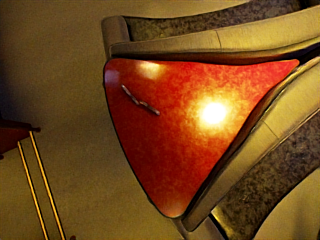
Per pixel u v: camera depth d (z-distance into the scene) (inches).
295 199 61.77
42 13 78.13
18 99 70.50
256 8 56.93
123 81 38.65
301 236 59.50
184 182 34.38
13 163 78.36
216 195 31.74
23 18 77.78
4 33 76.46
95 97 70.17
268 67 38.77
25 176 77.20
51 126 68.15
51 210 68.31
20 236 72.59
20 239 72.37
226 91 37.85
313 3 54.16
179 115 36.98
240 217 45.02
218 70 38.82
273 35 34.17
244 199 45.79
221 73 38.67
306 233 59.65
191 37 35.99
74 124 68.17
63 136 67.33
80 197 62.97
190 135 36.14
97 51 74.10
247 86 38.00
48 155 66.02
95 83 71.32
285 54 37.60
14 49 74.87
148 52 37.64
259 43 33.94
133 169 35.00
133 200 62.51
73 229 60.98
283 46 34.34
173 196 33.91
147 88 38.25
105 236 60.40
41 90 71.09
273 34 34.21
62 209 62.29
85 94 70.48
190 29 55.91
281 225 60.24
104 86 38.54
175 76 38.70
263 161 47.79
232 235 44.37
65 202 62.72
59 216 61.86
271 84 38.00
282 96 32.11
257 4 57.21
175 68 39.06
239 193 46.09
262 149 31.16
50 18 77.57
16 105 70.02
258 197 45.87
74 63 73.19
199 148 35.60
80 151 66.13
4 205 75.01
